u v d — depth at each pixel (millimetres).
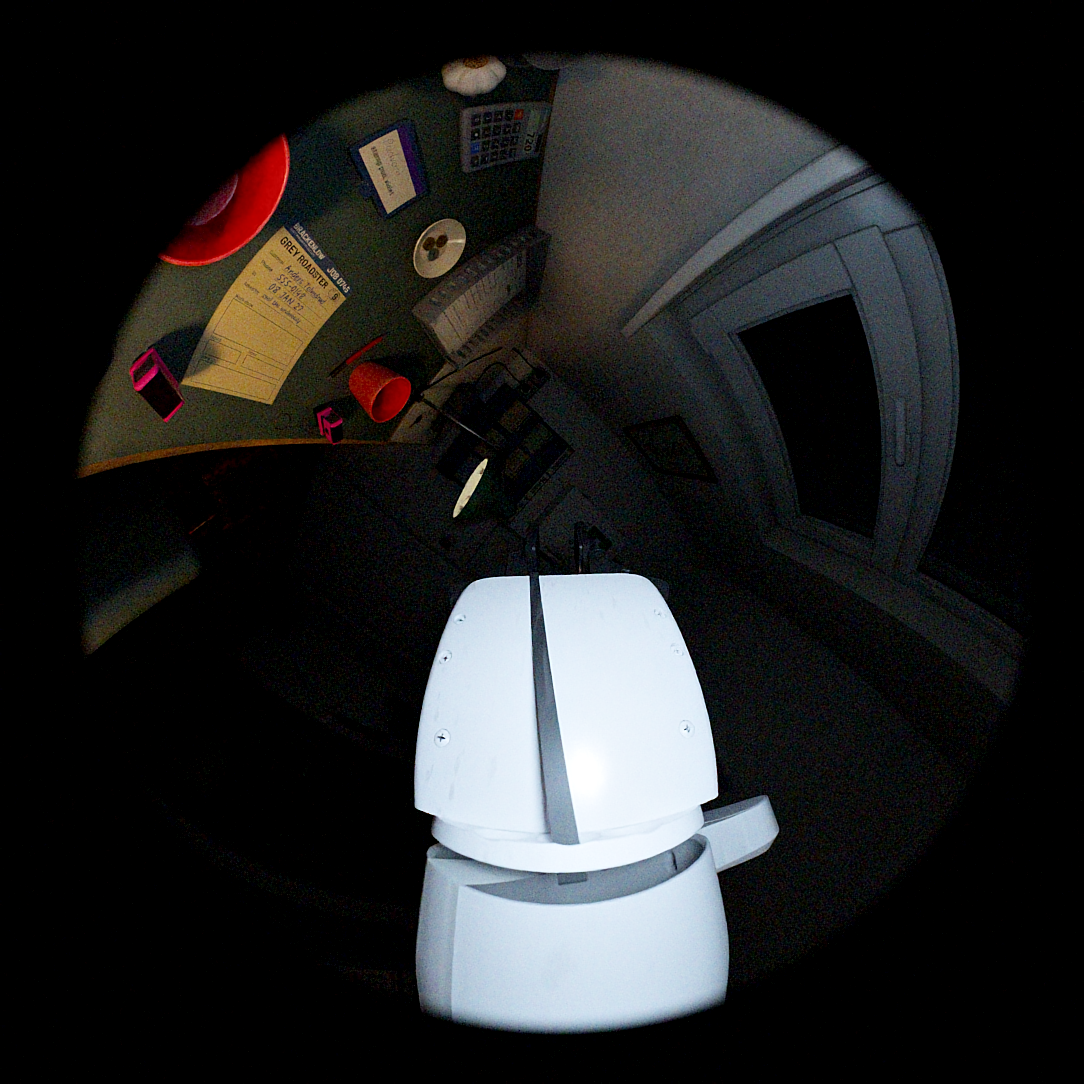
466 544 1219
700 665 1119
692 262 144
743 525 737
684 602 1543
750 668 885
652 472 1146
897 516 159
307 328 114
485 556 1173
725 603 1262
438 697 52
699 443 608
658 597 90
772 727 596
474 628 76
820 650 615
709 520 997
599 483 1214
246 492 476
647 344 418
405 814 1744
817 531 449
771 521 656
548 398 1005
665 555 1473
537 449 1086
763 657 860
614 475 1209
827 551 447
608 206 129
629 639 69
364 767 2687
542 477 1148
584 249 245
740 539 839
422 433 722
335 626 1266
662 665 60
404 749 1128
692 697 50
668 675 57
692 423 557
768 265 111
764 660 846
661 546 1439
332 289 100
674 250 161
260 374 95
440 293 252
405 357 344
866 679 332
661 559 1480
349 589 1242
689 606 1486
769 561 721
